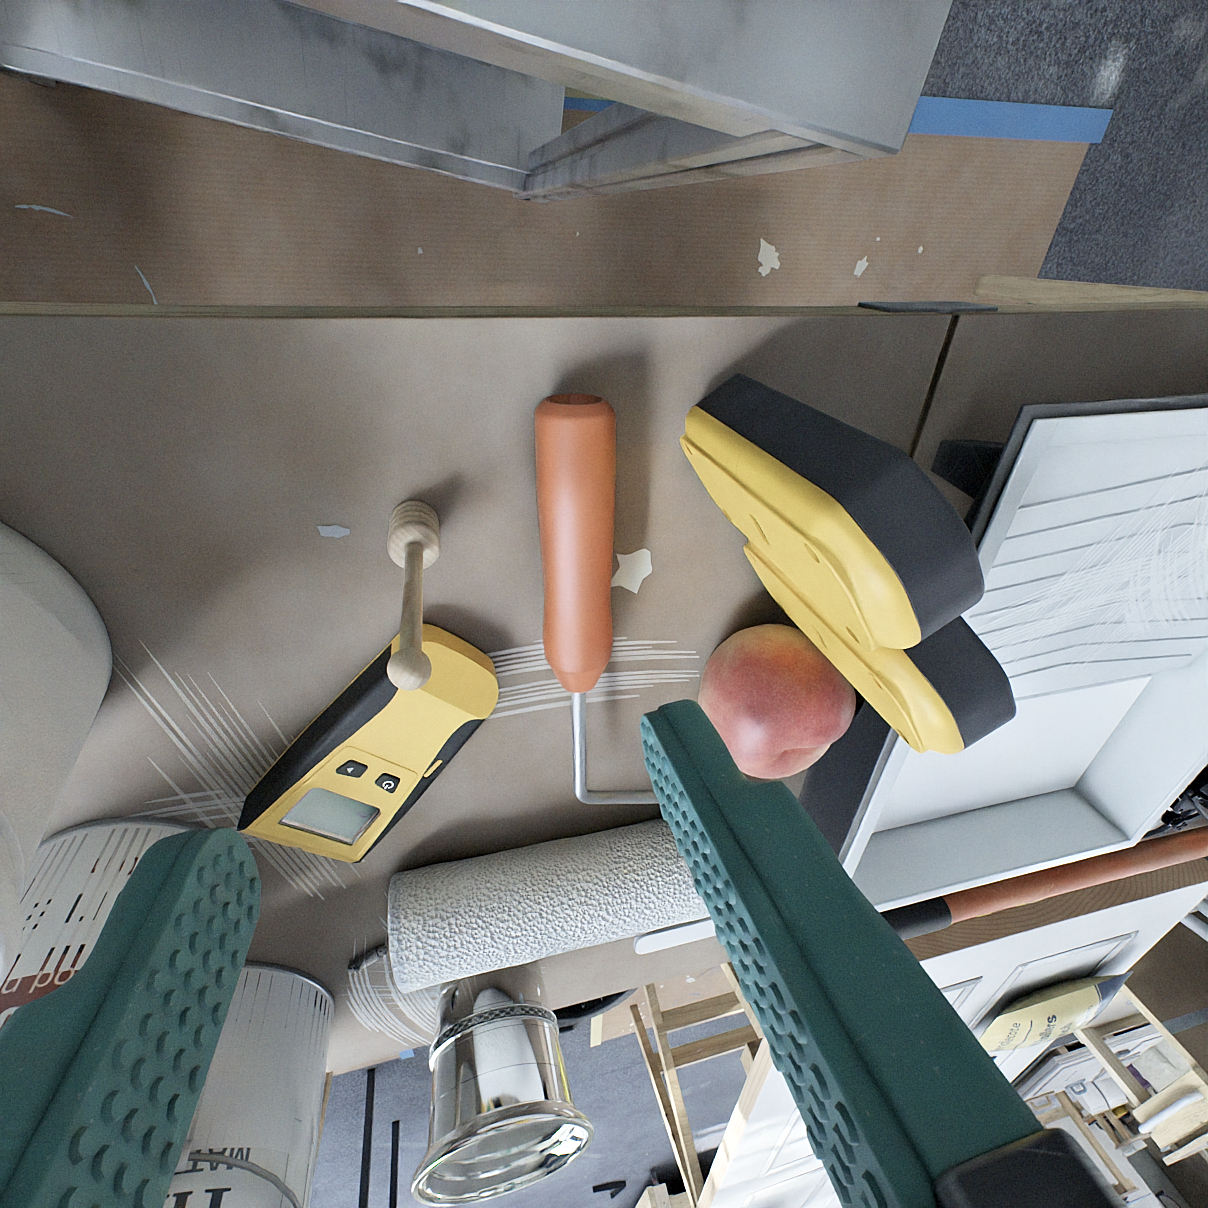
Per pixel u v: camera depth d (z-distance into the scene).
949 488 0.319
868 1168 0.051
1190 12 0.941
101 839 0.289
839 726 0.288
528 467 0.254
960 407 0.293
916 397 0.283
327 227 0.814
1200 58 0.983
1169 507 0.294
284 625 0.265
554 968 0.496
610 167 0.412
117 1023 0.069
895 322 0.260
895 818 0.470
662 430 0.260
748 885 0.073
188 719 0.279
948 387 0.285
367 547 0.255
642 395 0.249
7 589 0.198
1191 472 0.279
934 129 0.938
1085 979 1.034
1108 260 1.138
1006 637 0.338
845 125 0.207
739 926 0.072
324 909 0.379
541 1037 0.388
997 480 0.238
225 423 0.216
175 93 0.618
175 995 0.078
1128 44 0.945
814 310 0.265
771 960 0.065
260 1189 0.317
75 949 0.249
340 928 0.394
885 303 0.279
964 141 0.959
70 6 0.564
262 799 0.287
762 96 0.196
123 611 0.244
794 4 0.186
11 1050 0.067
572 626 0.261
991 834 0.480
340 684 0.290
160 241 0.781
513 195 0.821
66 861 0.280
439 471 0.245
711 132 0.271
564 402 0.236
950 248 1.047
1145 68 0.971
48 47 0.574
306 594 0.260
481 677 0.287
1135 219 1.107
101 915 0.262
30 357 0.193
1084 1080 5.268
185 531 0.233
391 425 0.231
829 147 0.230
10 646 0.188
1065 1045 4.886
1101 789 0.497
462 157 0.693
